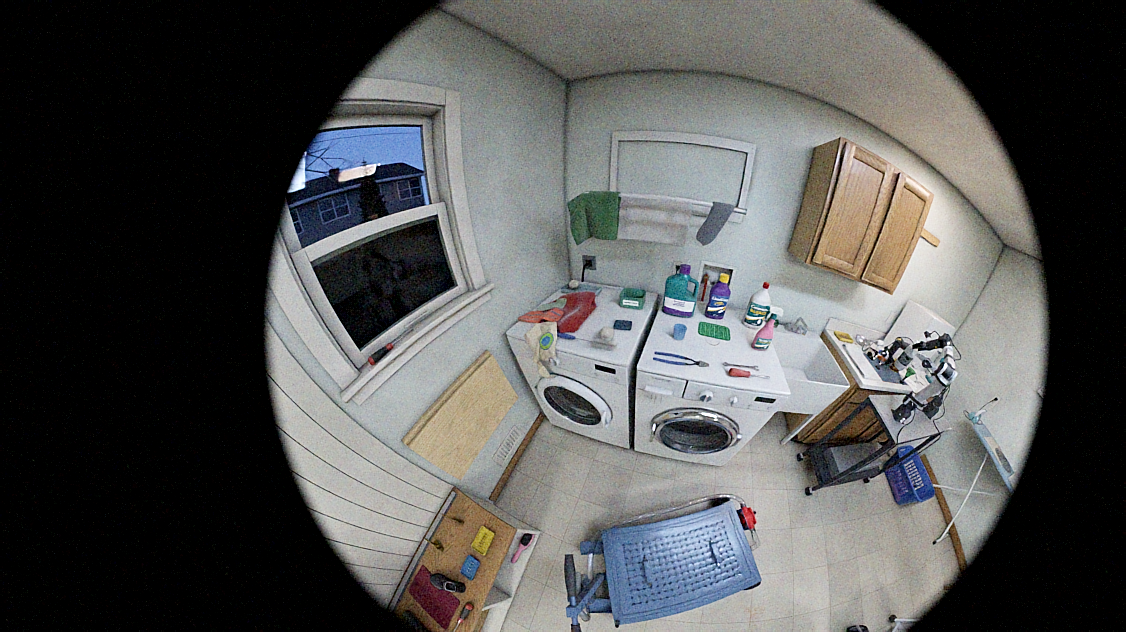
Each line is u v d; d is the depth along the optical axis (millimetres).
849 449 1080
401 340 429
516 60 399
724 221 789
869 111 451
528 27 253
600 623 447
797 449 1422
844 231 764
